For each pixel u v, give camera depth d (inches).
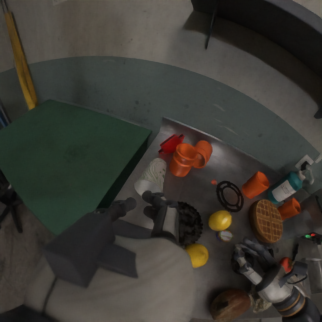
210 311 5.66
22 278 17.80
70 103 25.90
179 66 13.78
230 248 10.91
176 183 15.70
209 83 13.89
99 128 19.09
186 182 16.05
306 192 15.35
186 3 7.16
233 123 16.21
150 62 14.58
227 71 11.80
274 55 7.39
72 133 17.37
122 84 18.52
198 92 15.38
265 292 3.96
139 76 16.66
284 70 7.82
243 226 12.84
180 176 16.17
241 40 8.24
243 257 7.09
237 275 8.73
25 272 19.64
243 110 14.24
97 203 11.56
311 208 10.41
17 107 31.98
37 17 9.57
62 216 9.80
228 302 5.24
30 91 25.70
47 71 20.37
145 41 12.45
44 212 9.42
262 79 10.22
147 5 8.34
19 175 10.84
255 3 2.91
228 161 20.54
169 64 14.02
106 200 14.06
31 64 19.55
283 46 5.79
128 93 19.43
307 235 9.59
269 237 10.47
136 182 12.97
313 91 6.84
